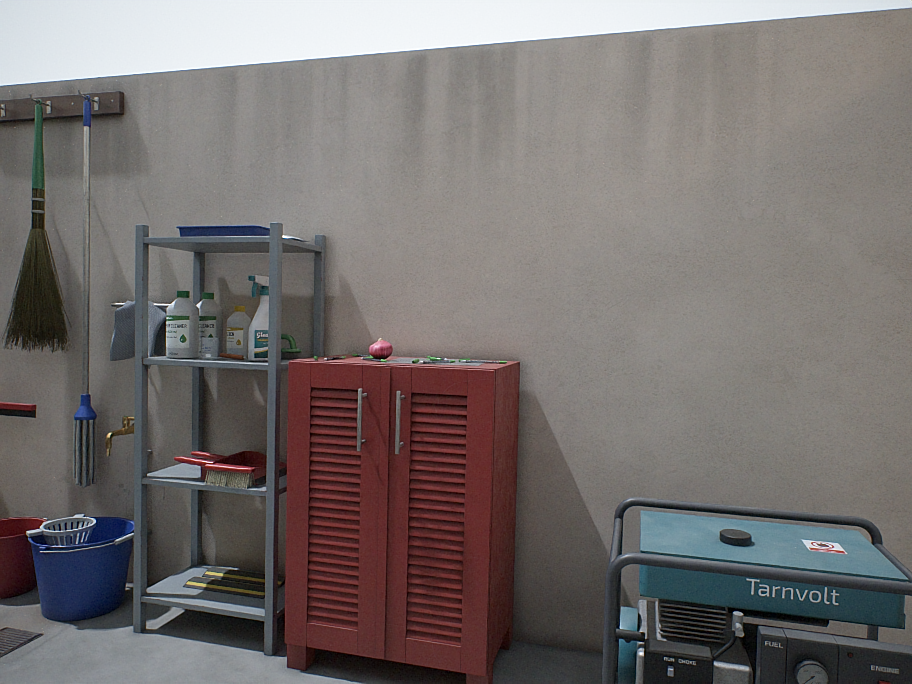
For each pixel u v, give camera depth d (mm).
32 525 2560
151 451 2488
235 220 2372
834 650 1369
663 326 2004
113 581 2276
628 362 2034
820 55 1872
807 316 1901
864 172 1852
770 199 1917
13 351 2649
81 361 2565
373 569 1850
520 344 2119
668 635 1632
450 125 2156
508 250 2119
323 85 2268
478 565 1771
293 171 2307
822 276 1888
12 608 2296
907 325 1836
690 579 1508
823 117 1875
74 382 2576
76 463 2449
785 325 1916
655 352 2012
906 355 1839
